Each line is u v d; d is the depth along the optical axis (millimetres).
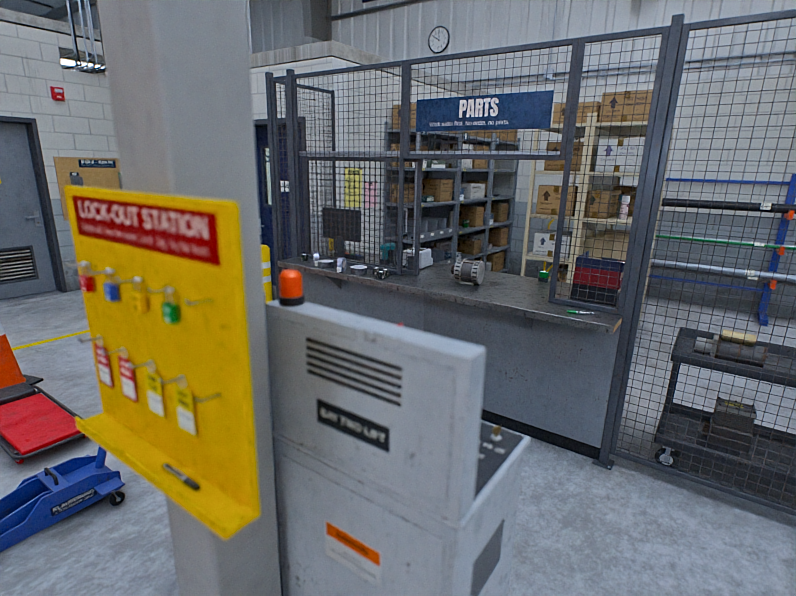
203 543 1210
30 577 1974
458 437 980
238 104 1028
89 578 1976
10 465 2689
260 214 5631
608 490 2596
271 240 5616
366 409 1117
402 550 1150
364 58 4678
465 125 2872
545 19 6670
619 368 2645
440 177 6273
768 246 5449
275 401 1332
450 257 6204
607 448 2785
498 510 1264
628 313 2554
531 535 2264
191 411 1013
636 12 6032
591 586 1994
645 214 2404
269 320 1268
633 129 4083
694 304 6324
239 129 1041
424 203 5361
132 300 1031
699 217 6094
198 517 967
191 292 926
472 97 2808
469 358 924
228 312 866
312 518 1343
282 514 1438
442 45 7590
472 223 6547
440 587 1101
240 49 1008
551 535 2267
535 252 4528
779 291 5780
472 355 938
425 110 3007
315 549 1368
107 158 6316
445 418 984
